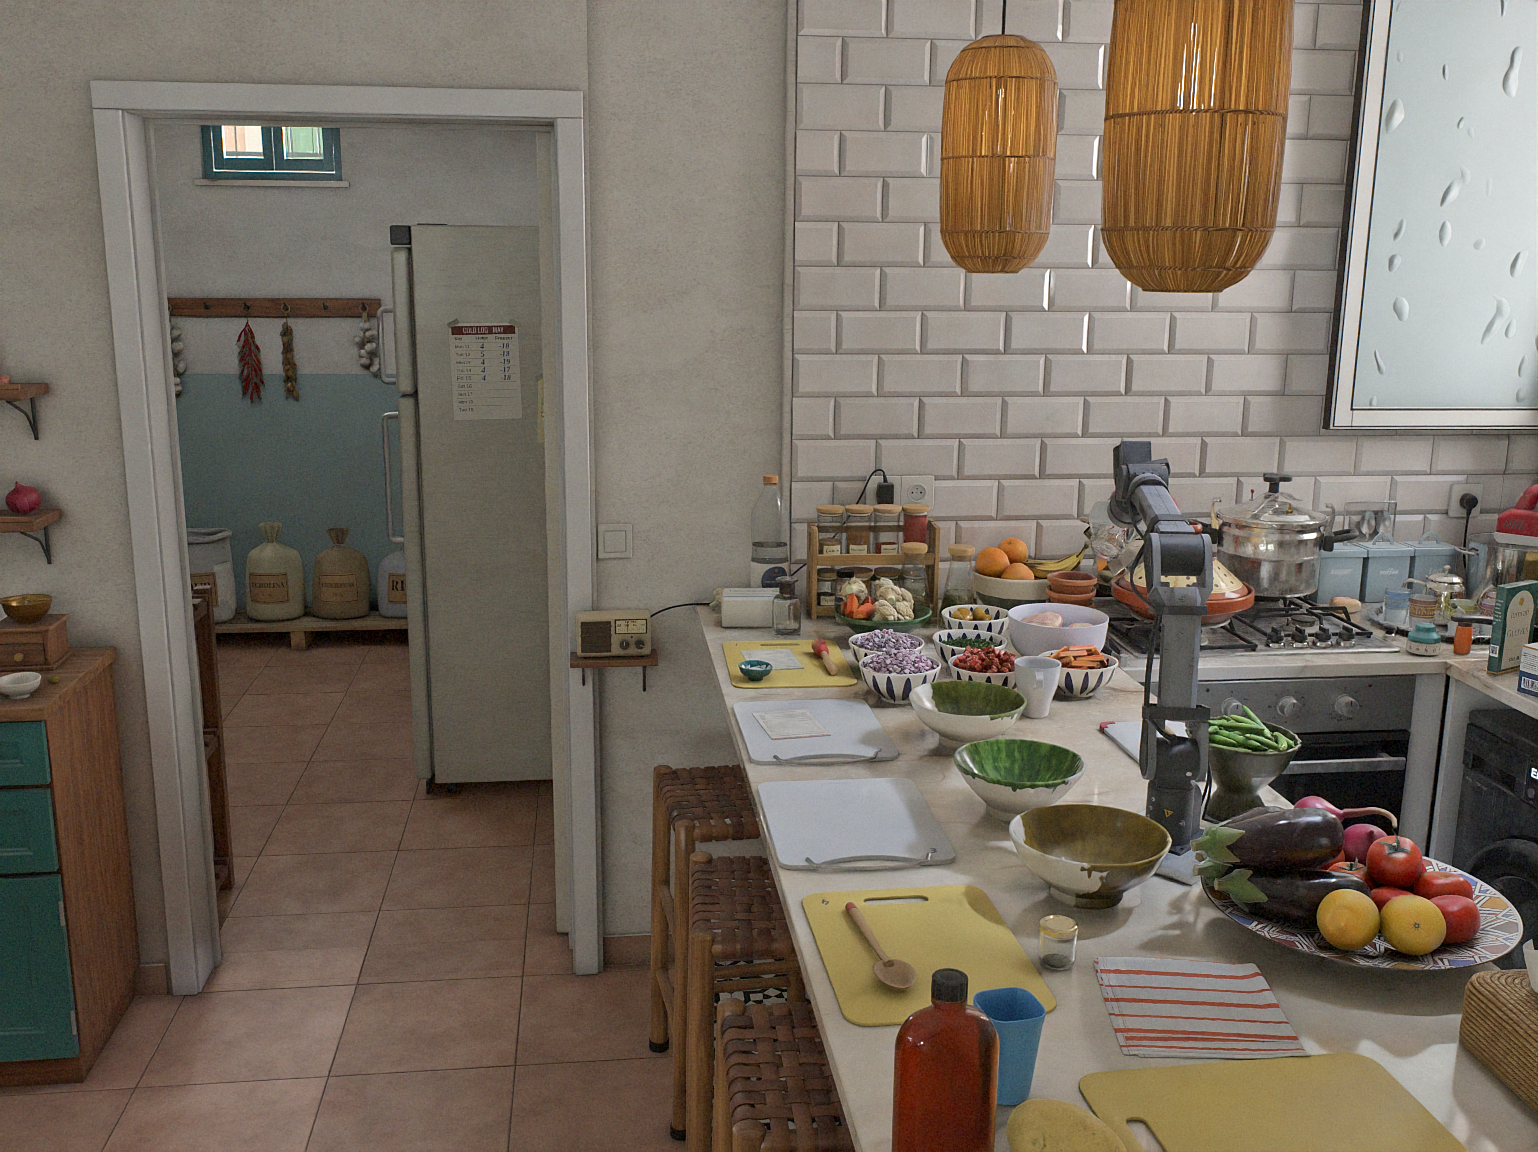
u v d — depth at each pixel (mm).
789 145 3230
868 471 3409
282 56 3053
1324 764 2973
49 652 3086
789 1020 2112
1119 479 2267
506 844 4372
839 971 1685
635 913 3625
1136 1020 1584
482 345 4424
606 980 3569
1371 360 3424
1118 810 1967
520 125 3263
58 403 3153
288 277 6428
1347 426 3437
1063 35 3246
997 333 3373
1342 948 1679
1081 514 3500
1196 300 3414
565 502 3325
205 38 3027
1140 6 1665
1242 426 3505
